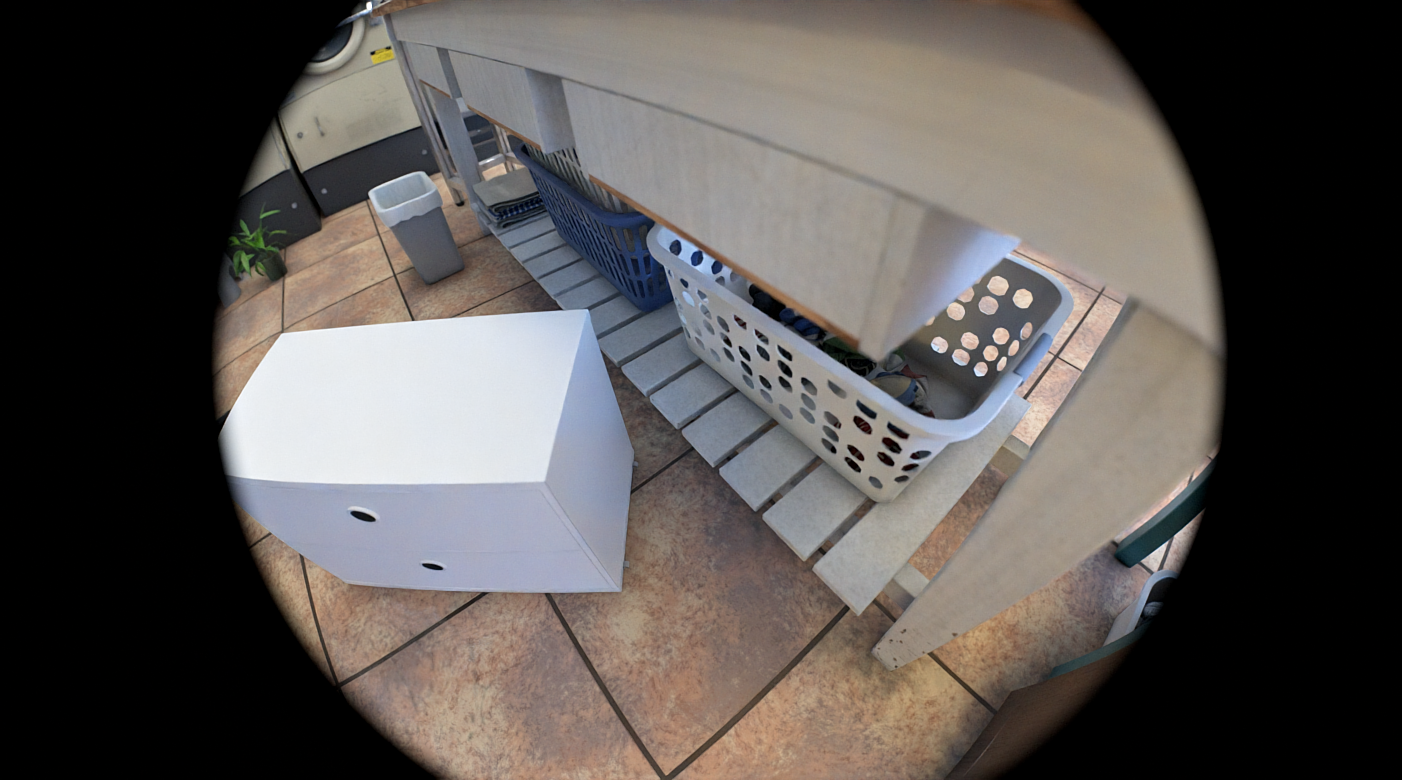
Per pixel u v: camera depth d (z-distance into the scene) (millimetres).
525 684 669
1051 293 620
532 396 561
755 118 279
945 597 444
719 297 620
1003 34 152
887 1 179
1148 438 211
